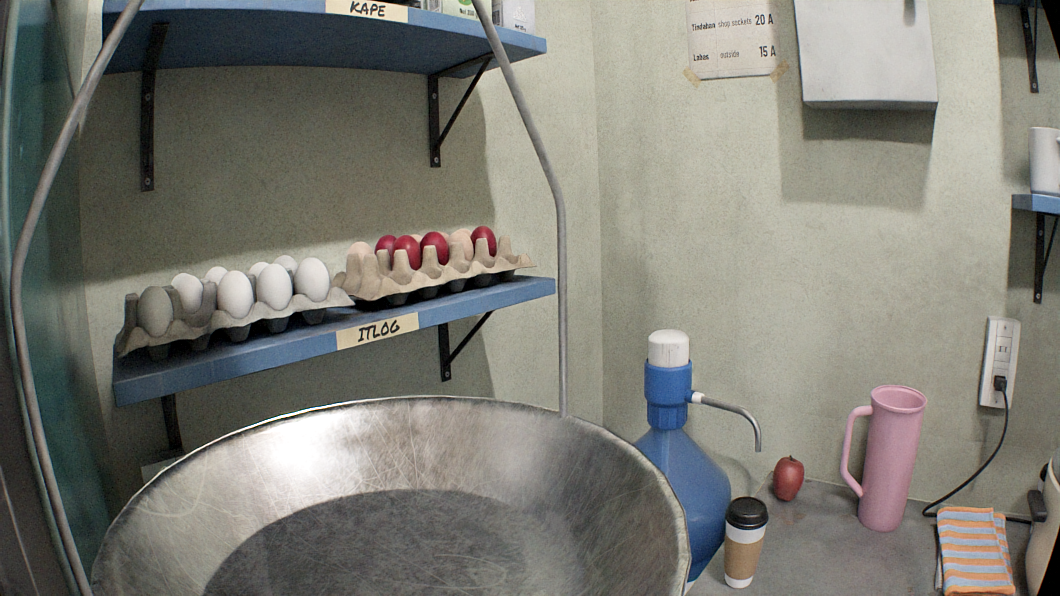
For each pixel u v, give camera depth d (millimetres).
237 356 448
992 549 472
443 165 868
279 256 667
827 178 815
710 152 985
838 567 624
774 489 846
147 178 509
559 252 321
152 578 187
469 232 830
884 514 660
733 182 957
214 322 453
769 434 952
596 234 1197
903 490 645
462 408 366
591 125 1162
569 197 1117
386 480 344
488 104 932
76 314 328
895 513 651
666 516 219
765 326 941
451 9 626
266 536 279
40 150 180
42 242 187
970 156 596
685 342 855
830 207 818
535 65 1016
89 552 184
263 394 657
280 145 654
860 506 715
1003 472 569
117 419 494
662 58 1030
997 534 498
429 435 361
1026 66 472
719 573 687
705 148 991
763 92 883
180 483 252
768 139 891
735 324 989
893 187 720
